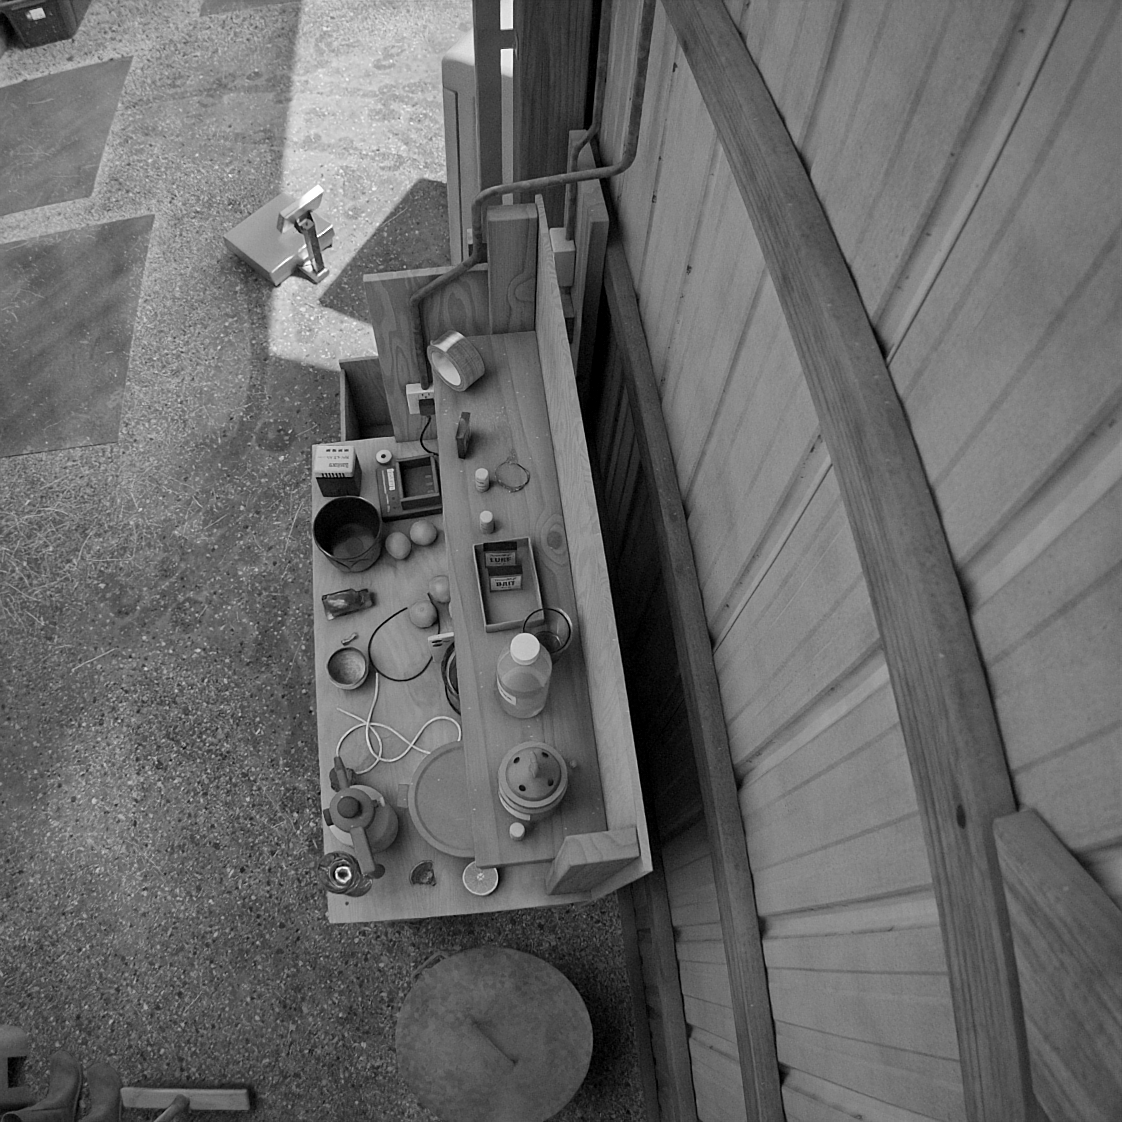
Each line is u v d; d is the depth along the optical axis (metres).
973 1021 0.521
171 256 3.625
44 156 3.982
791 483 0.991
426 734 1.874
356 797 1.582
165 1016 2.303
